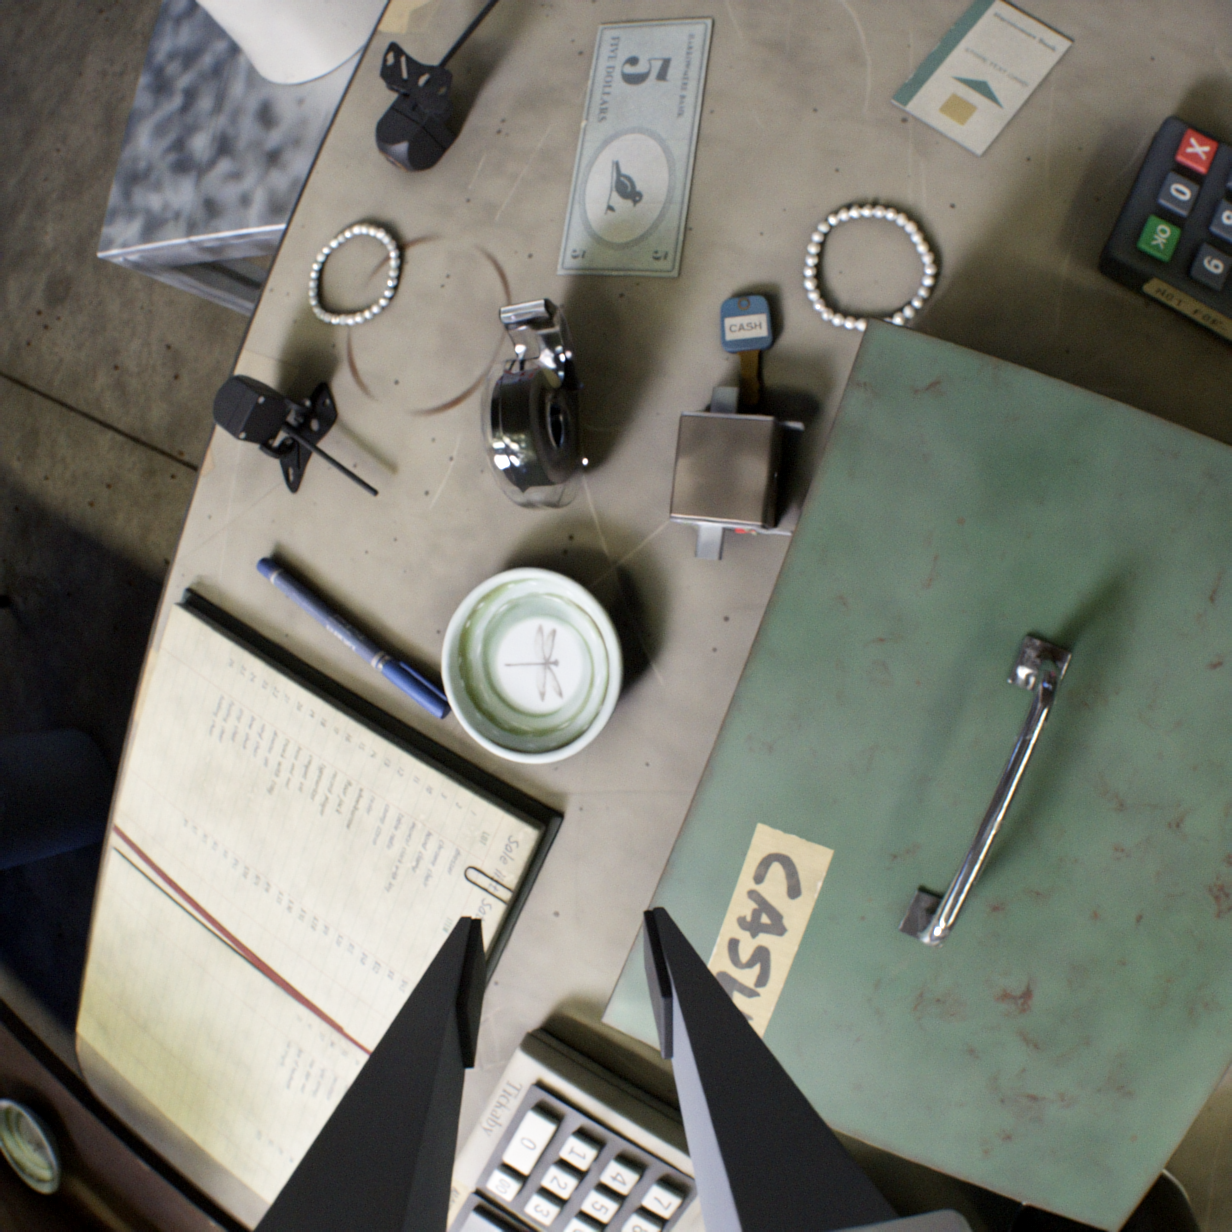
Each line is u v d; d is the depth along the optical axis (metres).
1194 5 0.319
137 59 1.548
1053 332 0.354
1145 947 0.264
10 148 1.704
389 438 0.465
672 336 0.412
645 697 0.419
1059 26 0.343
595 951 0.429
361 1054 0.466
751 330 0.392
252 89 0.578
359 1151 0.090
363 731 0.455
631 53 0.415
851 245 0.383
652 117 0.412
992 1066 0.282
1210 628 0.258
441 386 0.454
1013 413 0.279
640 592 0.419
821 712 0.303
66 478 1.586
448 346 0.452
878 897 0.297
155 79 0.618
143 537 1.504
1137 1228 0.287
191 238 0.596
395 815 0.450
